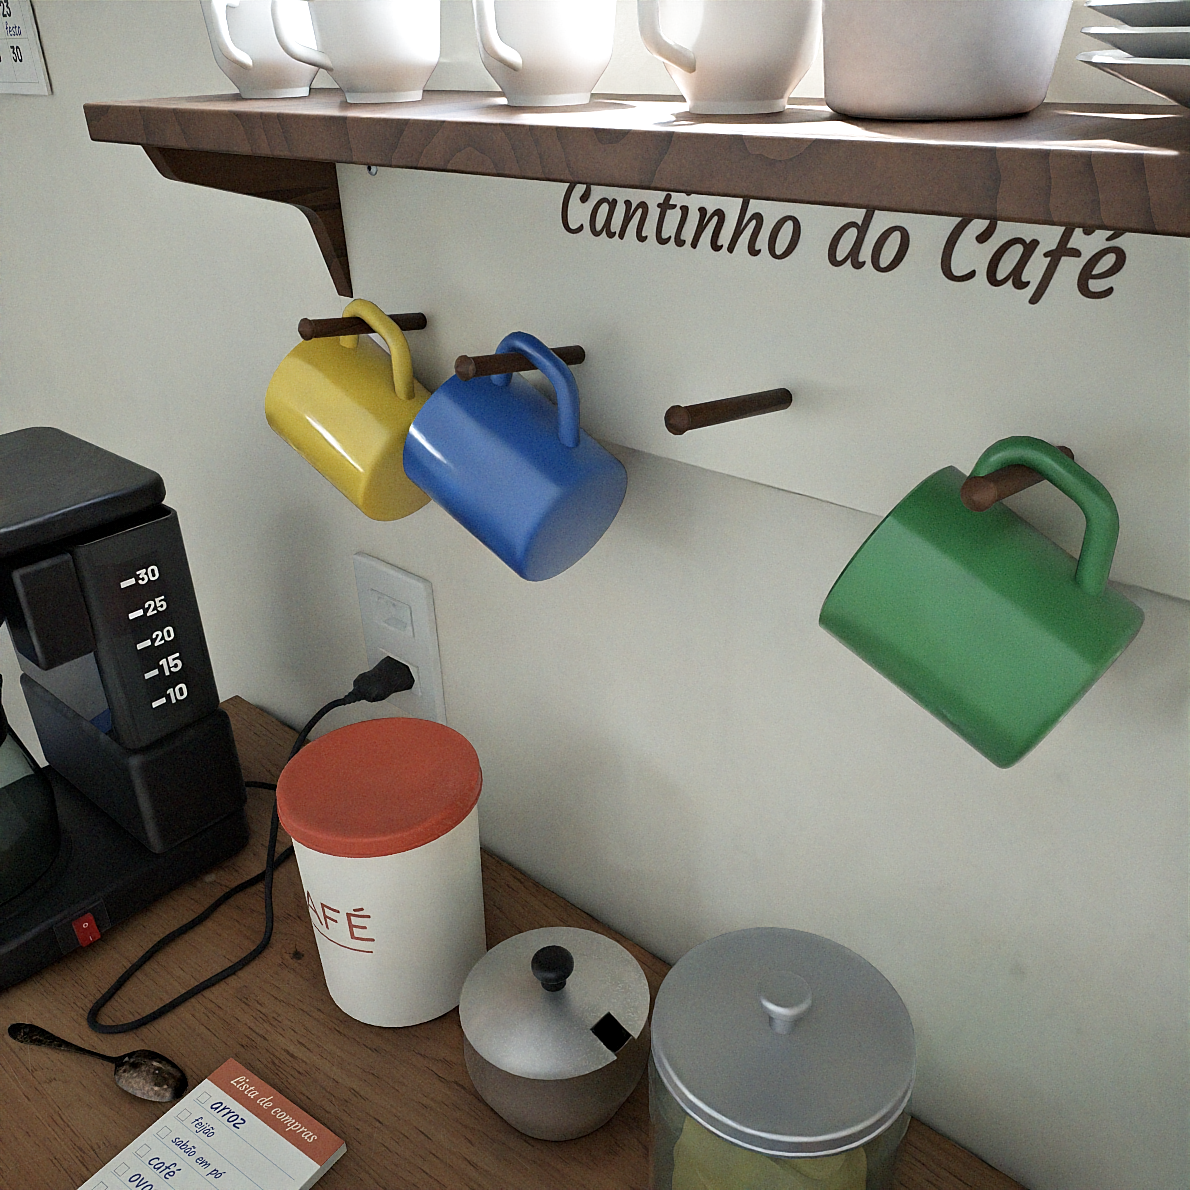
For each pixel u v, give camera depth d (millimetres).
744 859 647
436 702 799
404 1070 648
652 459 576
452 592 746
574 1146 602
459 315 608
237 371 827
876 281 434
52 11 810
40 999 703
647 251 504
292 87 540
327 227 638
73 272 950
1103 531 364
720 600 581
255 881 792
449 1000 679
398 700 834
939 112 316
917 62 309
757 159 304
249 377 819
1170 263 362
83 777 804
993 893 533
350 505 792
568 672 693
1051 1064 549
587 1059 567
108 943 745
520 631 711
